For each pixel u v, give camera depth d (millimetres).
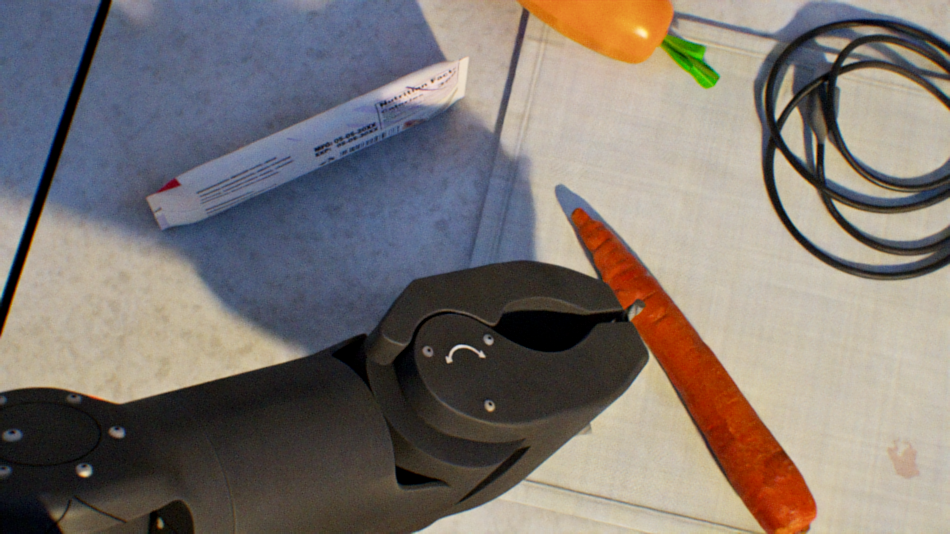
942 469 636
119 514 409
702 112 680
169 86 675
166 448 436
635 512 624
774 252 661
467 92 681
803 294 656
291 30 686
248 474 449
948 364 650
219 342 641
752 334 650
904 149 679
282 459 458
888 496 631
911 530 628
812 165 675
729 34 692
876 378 647
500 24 692
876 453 637
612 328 568
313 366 493
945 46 695
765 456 607
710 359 625
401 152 671
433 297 517
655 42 658
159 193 613
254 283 649
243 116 672
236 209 659
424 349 500
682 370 624
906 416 642
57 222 653
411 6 693
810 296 656
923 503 631
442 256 657
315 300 648
